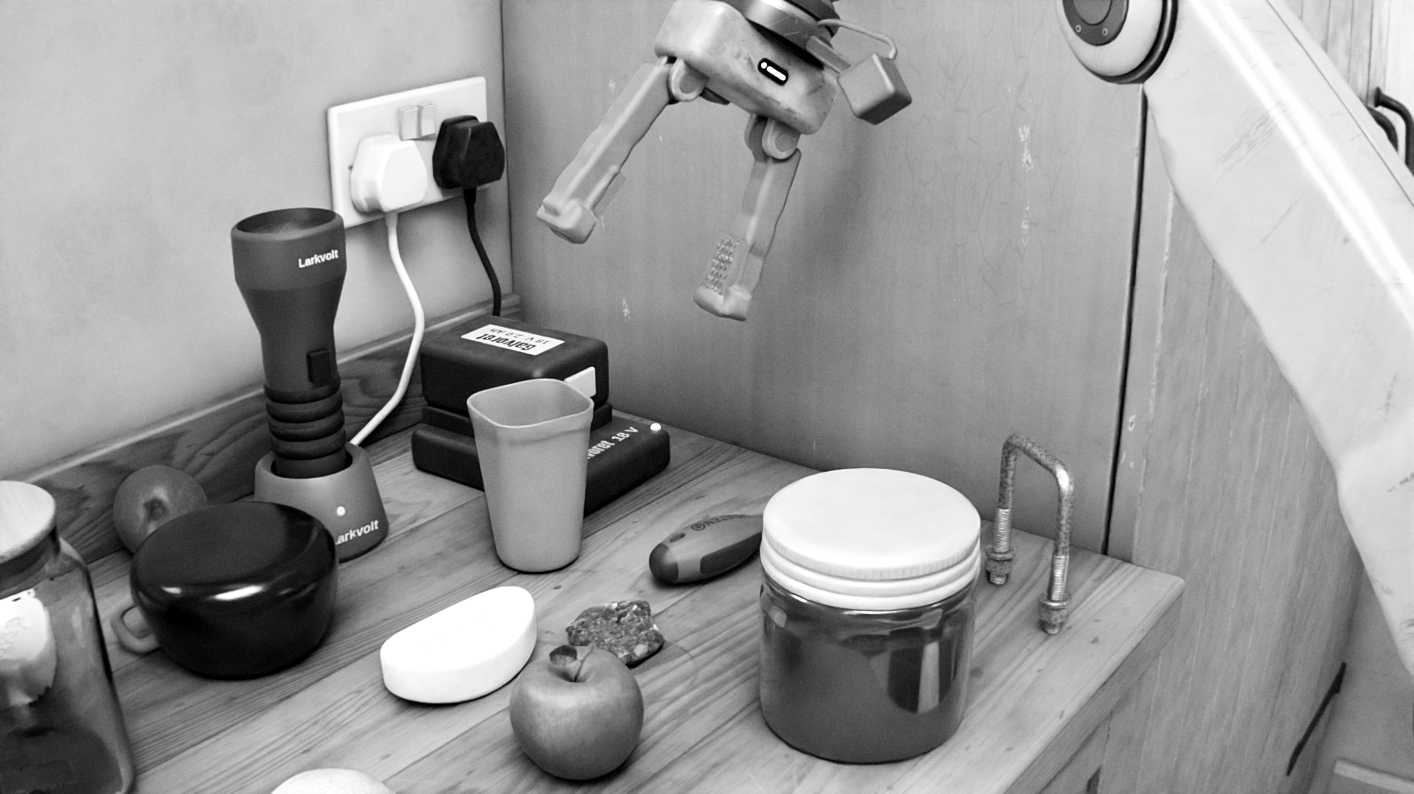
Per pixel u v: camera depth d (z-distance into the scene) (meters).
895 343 0.911
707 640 0.767
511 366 0.910
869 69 0.644
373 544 0.860
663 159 0.983
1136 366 0.811
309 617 0.723
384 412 1.006
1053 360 0.843
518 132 1.062
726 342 0.998
